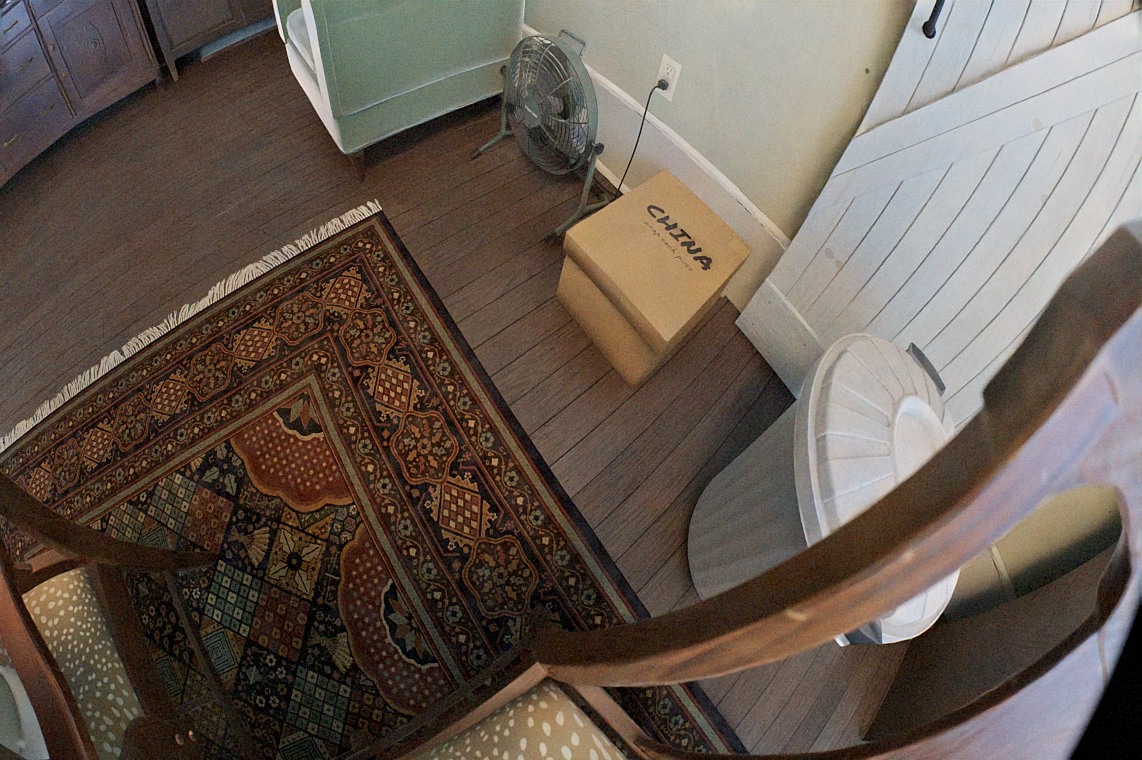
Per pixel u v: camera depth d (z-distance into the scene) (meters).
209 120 1.692
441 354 1.085
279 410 0.986
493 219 1.348
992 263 0.410
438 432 0.977
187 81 1.939
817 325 0.897
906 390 0.427
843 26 0.597
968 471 0.056
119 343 1.064
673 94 1.108
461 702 0.669
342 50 1.021
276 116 1.675
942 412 0.414
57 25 1.226
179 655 0.645
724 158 1.051
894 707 0.462
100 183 1.492
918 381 0.440
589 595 0.786
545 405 1.026
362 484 0.905
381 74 1.139
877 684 0.552
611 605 0.772
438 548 0.838
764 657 0.117
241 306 1.144
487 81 1.404
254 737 0.580
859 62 0.601
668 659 0.167
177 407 0.966
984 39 0.290
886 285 0.680
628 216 1.043
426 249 1.277
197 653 0.510
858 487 0.379
